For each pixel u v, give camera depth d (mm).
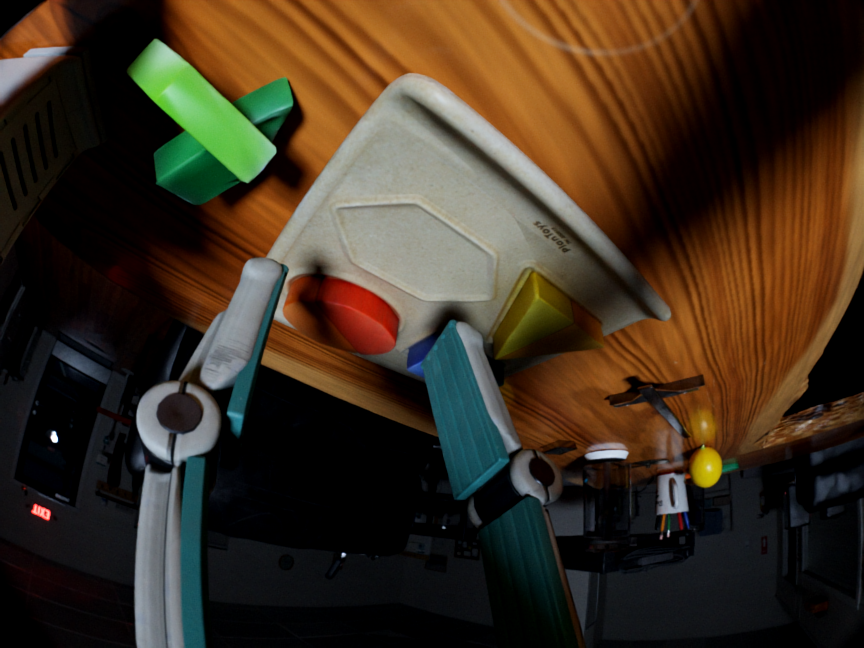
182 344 411
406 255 165
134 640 1816
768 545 3667
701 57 82
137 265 212
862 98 65
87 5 61
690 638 3574
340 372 334
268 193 153
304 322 185
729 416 374
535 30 88
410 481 633
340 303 172
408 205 141
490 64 99
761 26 65
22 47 61
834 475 795
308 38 93
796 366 249
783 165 104
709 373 270
